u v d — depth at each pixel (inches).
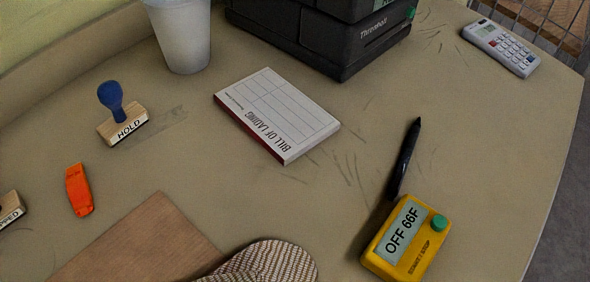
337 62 18.01
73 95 18.18
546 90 20.47
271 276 12.34
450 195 15.13
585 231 53.07
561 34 26.09
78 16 17.43
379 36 18.74
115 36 19.58
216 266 12.67
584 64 24.44
